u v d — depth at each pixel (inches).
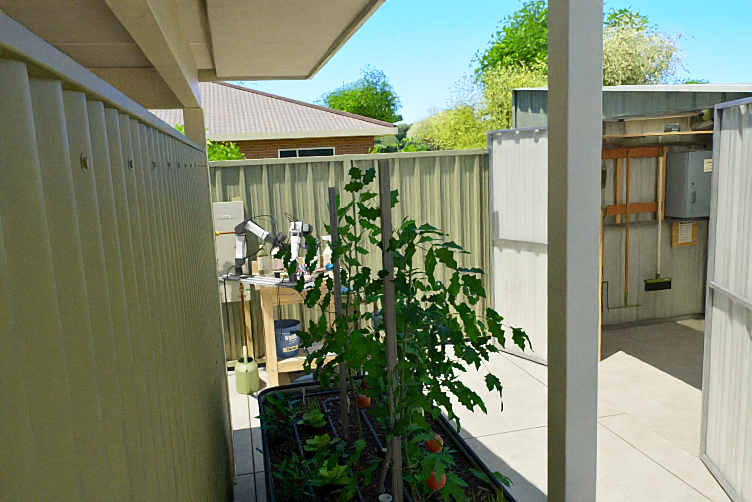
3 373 11.67
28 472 12.28
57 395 14.83
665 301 231.94
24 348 13.87
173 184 48.81
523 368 190.22
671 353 196.89
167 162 44.38
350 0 67.39
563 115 52.81
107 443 20.68
